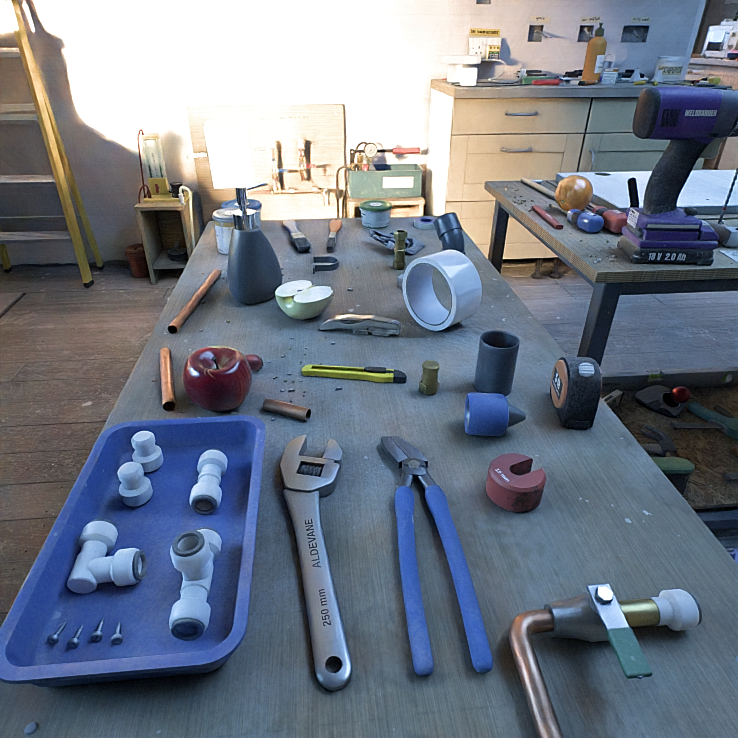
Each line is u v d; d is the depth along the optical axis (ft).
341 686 1.170
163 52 8.188
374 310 2.806
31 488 5.005
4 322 7.884
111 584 1.389
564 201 3.340
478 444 1.889
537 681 1.134
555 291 8.894
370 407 2.075
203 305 2.852
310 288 2.699
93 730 1.109
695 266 2.631
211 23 8.053
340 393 2.155
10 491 4.971
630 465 1.798
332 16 8.146
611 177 3.961
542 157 7.975
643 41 8.771
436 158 8.632
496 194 3.919
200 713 1.138
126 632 1.277
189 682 1.192
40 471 5.200
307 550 1.455
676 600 1.261
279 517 1.600
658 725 1.120
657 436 4.352
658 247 2.608
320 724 1.120
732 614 1.336
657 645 1.267
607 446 1.881
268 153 9.015
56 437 5.637
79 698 1.163
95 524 1.441
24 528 4.601
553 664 1.228
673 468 3.706
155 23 7.989
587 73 7.948
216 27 8.084
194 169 9.097
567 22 8.473
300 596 1.375
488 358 2.058
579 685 1.189
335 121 8.853
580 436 1.928
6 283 9.115
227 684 1.189
